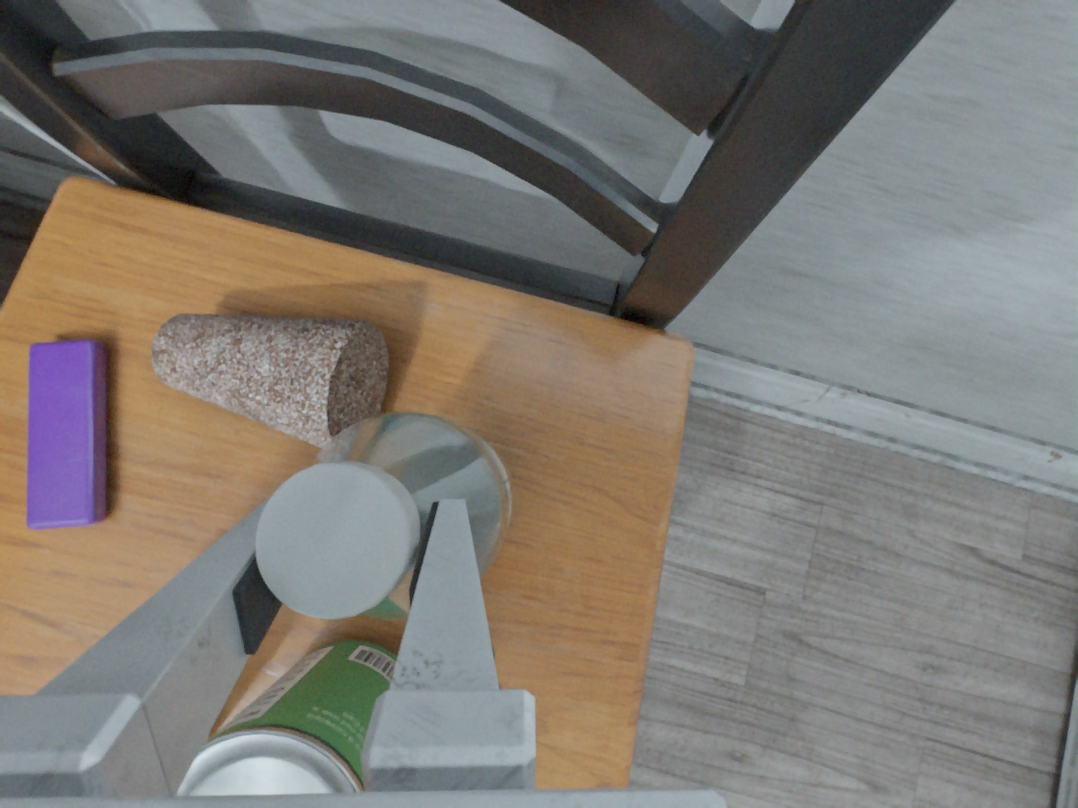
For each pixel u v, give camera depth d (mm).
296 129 496
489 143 274
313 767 201
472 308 332
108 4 392
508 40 320
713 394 933
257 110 481
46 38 257
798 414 931
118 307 325
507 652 311
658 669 899
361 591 117
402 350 328
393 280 332
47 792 77
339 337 267
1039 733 908
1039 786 899
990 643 921
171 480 316
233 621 114
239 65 262
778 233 443
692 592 914
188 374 281
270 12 353
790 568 924
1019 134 286
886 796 889
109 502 313
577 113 367
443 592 112
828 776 890
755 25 177
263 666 306
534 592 315
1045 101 263
